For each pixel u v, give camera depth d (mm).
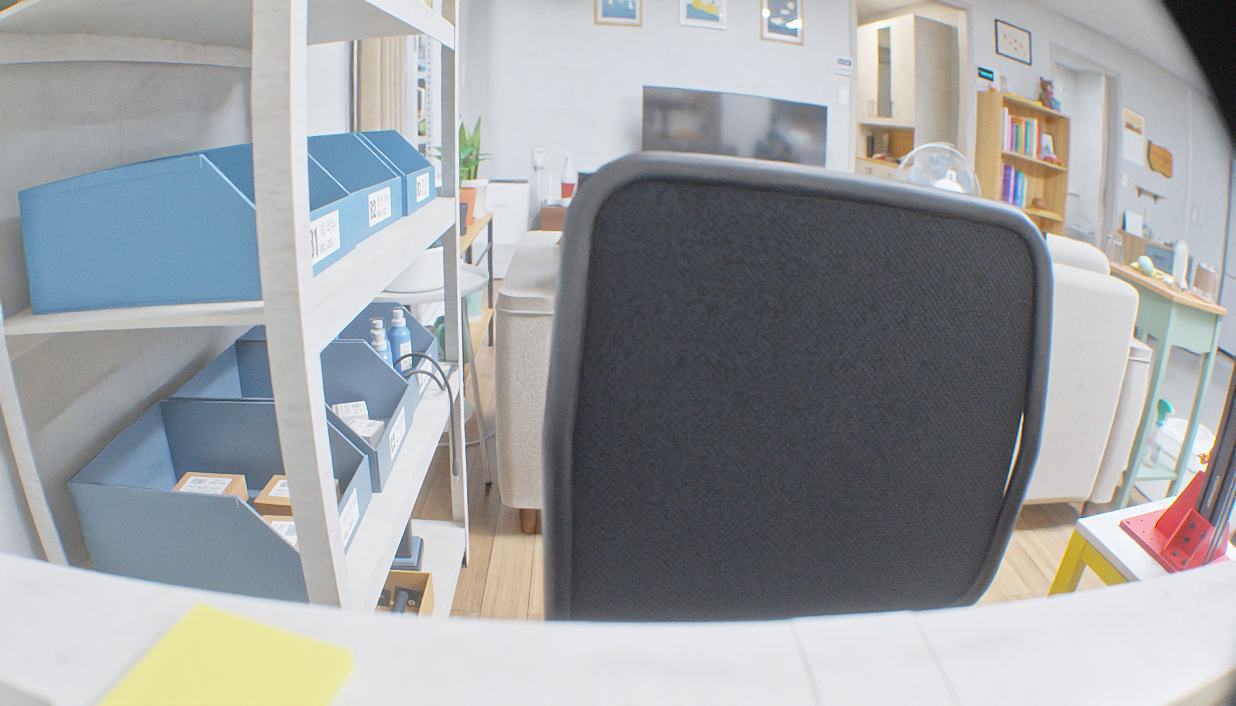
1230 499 549
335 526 615
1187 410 2401
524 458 1514
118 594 279
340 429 876
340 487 892
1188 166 3286
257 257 545
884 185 426
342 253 718
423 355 1205
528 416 1472
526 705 237
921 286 454
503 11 3612
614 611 560
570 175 3631
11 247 588
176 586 693
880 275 454
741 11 3498
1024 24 3201
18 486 625
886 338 470
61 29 543
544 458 501
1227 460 546
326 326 586
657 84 3739
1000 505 508
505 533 1661
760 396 492
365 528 833
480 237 3949
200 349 1081
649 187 448
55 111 618
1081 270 1305
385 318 1303
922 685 229
